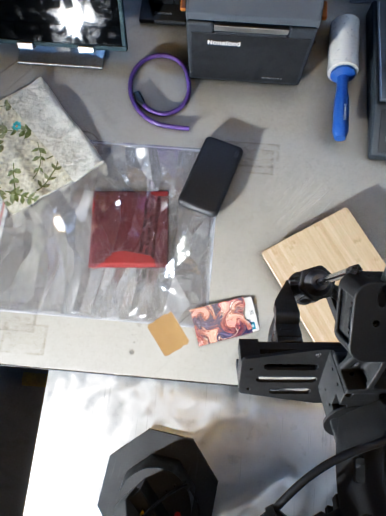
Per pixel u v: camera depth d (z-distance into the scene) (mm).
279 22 578
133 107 702
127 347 603
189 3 571
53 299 621
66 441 733
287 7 566
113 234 641
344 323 231
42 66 724
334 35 686
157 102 704
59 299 621
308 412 741
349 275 228
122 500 571
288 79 688
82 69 721
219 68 676
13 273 631
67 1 648
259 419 739
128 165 674
